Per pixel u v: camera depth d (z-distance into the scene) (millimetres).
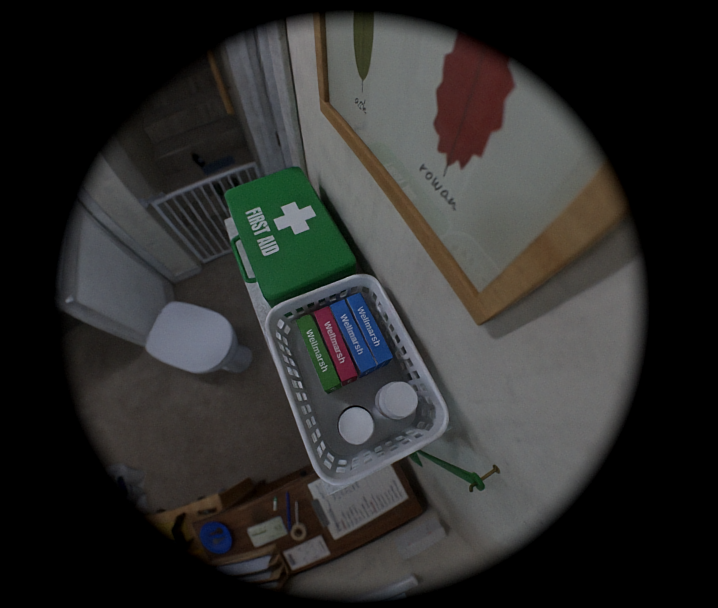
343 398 376
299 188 431
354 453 348
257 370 1808
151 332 1382
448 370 302
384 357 340
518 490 246
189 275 2068
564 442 161
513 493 259
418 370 330
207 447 1604
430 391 318
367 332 352
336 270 372
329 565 771
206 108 1916
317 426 345
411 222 213
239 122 2022
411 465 923
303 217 407
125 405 1681
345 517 830
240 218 406
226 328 1400
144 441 1595
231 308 1986
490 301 162
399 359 375
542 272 117
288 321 382
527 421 195
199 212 2117
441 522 751
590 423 134
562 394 151
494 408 237
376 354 341
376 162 227
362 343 346
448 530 687
